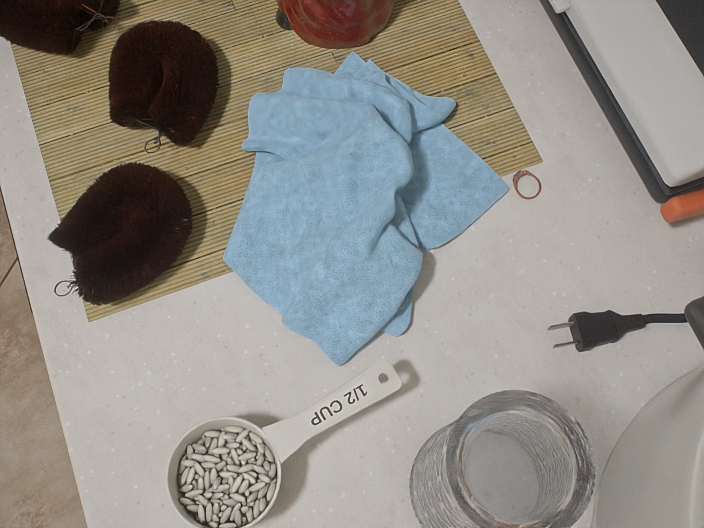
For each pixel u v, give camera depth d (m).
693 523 0.331
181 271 0.547
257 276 0.540
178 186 0.542
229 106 0.593
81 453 0.505
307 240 0.530
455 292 0.544
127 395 0.518
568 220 0.563
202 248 0.553
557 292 0.544
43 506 1.367
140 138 0.583
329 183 0.528
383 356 0.528
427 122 0.571
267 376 0.523
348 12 0.575
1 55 0.610
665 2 0.539
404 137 0.555
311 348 0.530
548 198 0.569
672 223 0.563
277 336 0.532
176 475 0.476
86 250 0.516
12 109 0.593
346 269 0.503
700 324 0.401
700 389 0.378
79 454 0.505
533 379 0.523
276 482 0.496
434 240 0.547
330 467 0.503
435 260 0.552
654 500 0.370
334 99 0.542
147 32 0.572
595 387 0.521
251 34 0.616
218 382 0.521
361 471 0.502
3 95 0.597
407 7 0.626
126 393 0.518
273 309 0.539
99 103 0.594
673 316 0.529
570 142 0.585
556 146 0.584
